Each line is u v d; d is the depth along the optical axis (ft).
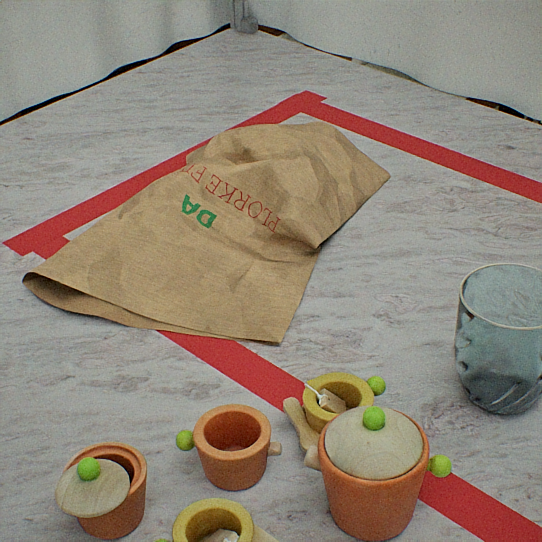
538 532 2.191
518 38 3.721
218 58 4.370
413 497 2.117
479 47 3.841
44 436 2.488
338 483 2.072
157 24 4.349
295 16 4.450
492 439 2.428
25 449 2.453
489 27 3.779
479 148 3.626
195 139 3.756
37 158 3.675
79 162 3.640
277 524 2.235
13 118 6.024
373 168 3.435
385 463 2.044
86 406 2.572
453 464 2.365
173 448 2.439
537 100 3.754
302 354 2.713
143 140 3.764
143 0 4.246
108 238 3.007
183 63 4.338
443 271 3.007
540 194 3.349
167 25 4.432
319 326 2.810
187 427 2.497
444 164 3.537
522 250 3.084
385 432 2.074
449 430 2.458
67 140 3.784
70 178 3.545
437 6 3.858
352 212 3.259
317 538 2.199
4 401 2.598
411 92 4.026
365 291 2.938
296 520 2.242
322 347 2.734
